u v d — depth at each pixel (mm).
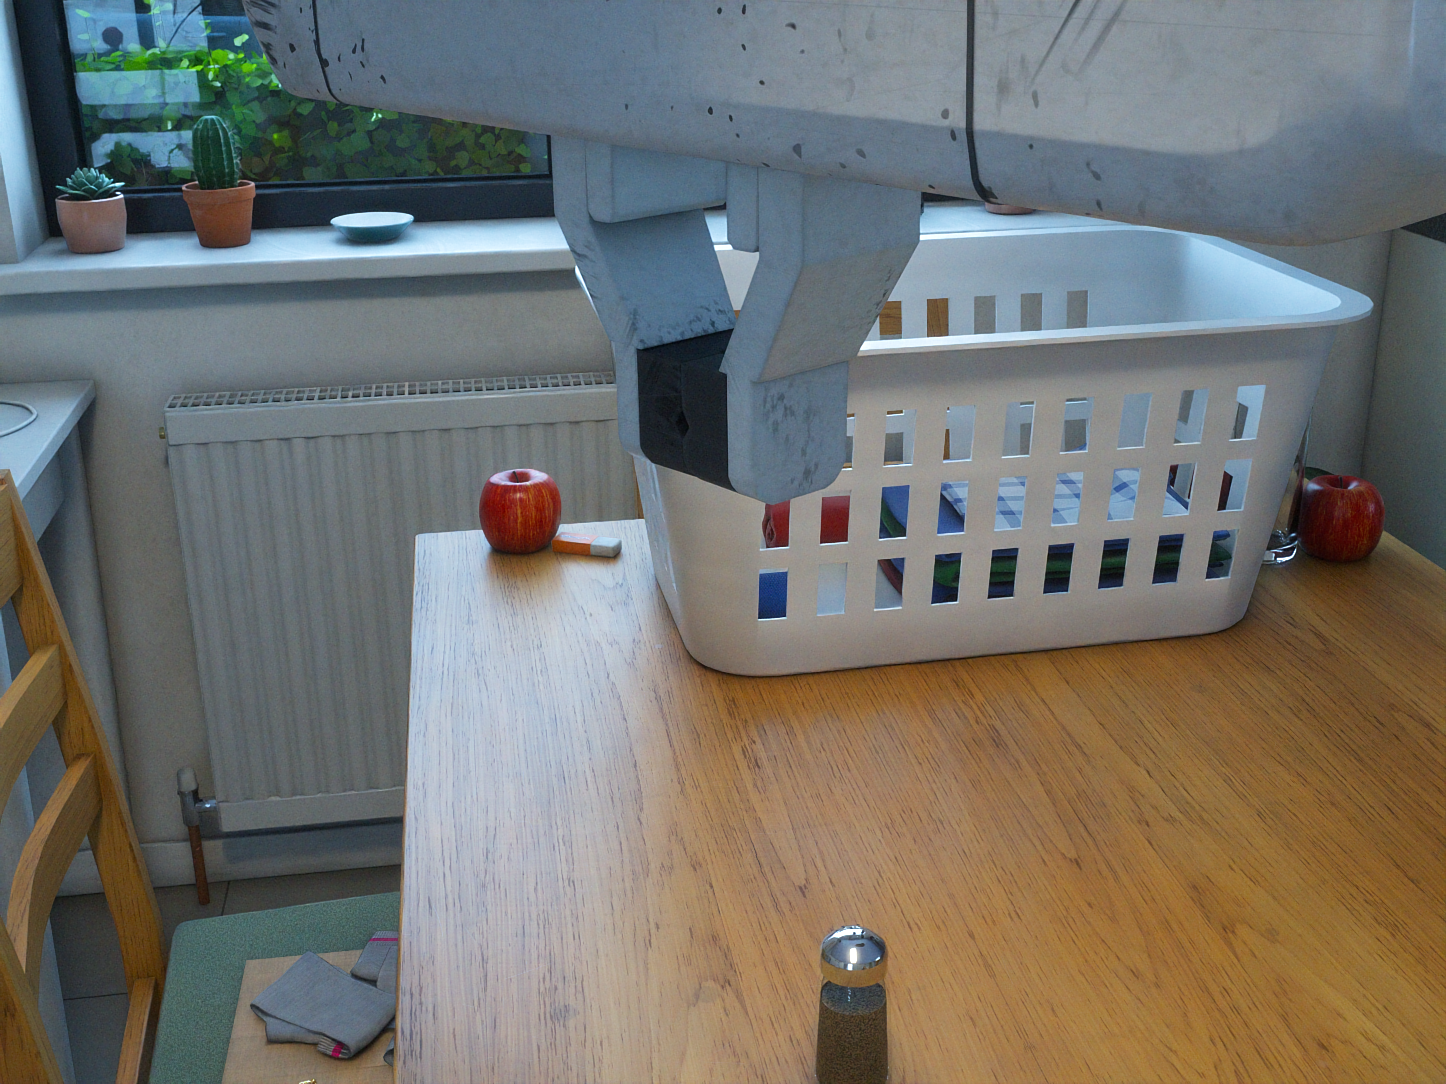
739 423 219
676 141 202
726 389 219
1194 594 1317
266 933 1450
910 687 1261
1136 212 155
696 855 1043
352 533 2153
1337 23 135
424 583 1467
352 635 2201
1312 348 1234
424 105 242
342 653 2206
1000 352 1182
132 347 2120
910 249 213
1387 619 1368
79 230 2095
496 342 2191
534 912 987
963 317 1527
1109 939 954
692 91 196
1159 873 1017
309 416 2086
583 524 1601
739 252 1474
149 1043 1397
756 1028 882
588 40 208
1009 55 160
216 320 2124
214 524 2122
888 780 1129
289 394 2130
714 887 1009
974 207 2347
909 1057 859
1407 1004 894
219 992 1372
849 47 175
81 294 2087
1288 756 1153
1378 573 1460
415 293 2152
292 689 2214
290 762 2253
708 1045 870
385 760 2271
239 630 2172
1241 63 142
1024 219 2254
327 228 2258
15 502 1298
